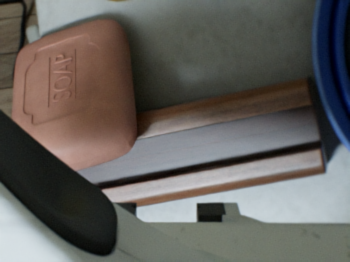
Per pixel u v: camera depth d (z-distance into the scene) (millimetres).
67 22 429
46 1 431
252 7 399
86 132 355
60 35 408
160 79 418
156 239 117
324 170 361
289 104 361
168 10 411
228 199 415
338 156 395
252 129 379
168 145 392
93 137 354
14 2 1105
